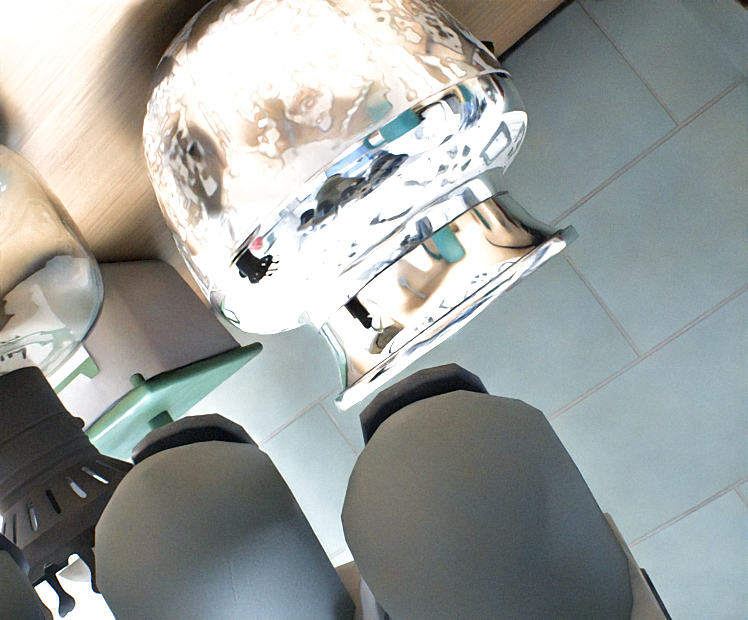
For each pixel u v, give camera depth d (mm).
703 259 402
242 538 67
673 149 398
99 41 171
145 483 70
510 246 172
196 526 66
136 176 250
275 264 162
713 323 405
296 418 503
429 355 465
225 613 66
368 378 171
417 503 58
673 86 393
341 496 501
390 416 67
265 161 155
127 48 182
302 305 182
